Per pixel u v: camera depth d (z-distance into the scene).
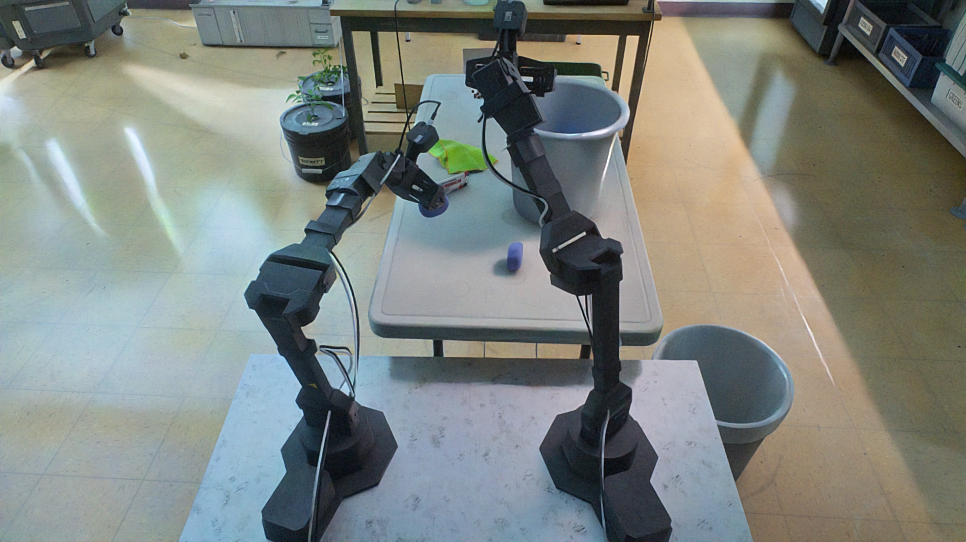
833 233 2.717
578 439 1.122
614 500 1.065
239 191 2.993
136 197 2.962
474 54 2.965
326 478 1.100
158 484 1.850
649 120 3.485
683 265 2.566
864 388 2.093
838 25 3.950
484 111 0.946
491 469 1.172
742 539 1.069
